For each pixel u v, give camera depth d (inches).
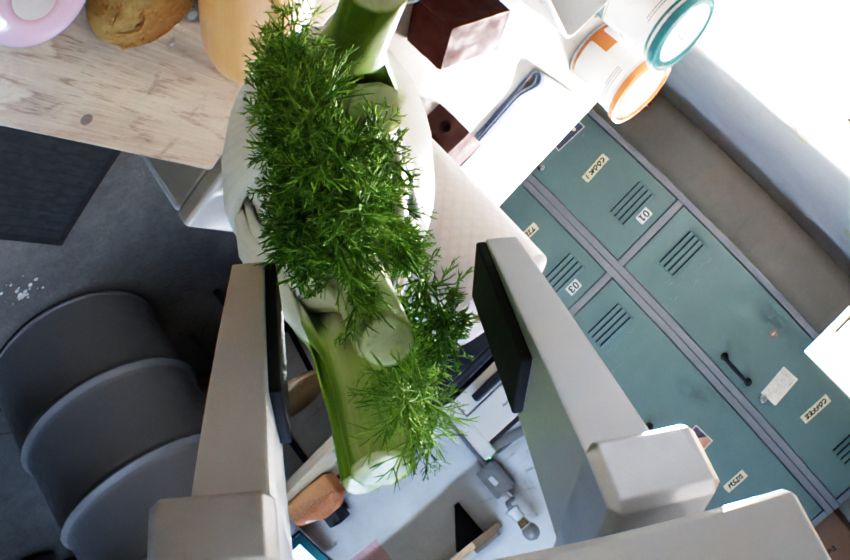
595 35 34.32
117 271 76.49
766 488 64.64
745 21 34.71
